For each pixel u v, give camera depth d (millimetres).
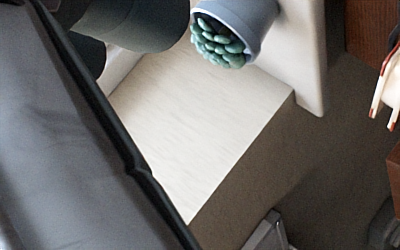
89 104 71
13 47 73
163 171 994
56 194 64
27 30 75
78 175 65
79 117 70
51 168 65
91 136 69
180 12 130
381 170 1722
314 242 1569
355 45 953
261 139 1014
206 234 1036
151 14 125
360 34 923
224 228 1082
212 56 833
